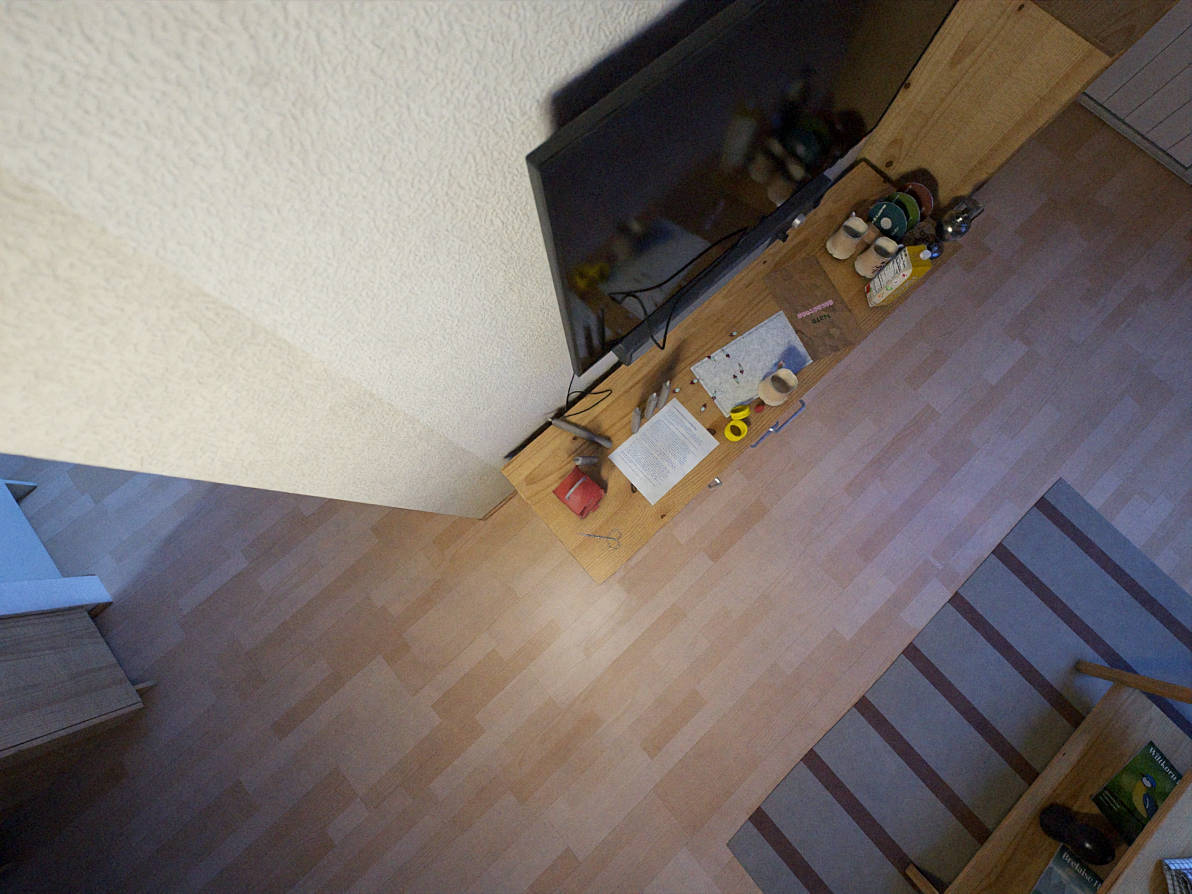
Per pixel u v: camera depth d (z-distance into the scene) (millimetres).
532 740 1538
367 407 642
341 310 478
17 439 353
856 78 772
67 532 1680
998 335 1848
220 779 1512
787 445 1752
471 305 630
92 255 299
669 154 548
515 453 1324
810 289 1310
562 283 601
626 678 1578
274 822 1486
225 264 362
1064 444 1754
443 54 356
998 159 1174
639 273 760
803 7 511
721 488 1717
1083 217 1963
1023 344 1840
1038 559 1658
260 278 391
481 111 416
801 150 851
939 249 1315
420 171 419
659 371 1258
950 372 1815
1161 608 1623
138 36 242
